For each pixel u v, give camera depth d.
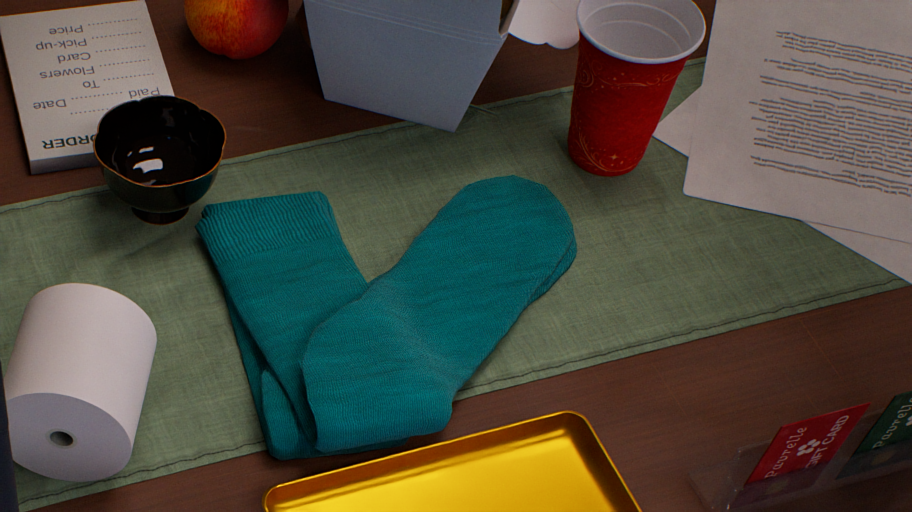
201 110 1.029
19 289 1.009
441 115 1.094
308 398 0.907
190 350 0.985
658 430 0.963
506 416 0.965
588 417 0.967
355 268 1.004
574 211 1.064
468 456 0.940
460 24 1.015
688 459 0.951
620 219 1.062
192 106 1.032
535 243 1.024
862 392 0.985
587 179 1.083
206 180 1.002
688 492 0.937
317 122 1.107
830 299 1.027
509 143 1.100
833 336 1.011
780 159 1.098
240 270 1.002
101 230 1.040
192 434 0.948
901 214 1.071
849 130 1.117
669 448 0.955
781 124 1.119
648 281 1.031
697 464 0.949
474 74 1.051
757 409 0.975
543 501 0.925
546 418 0.943
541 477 0.935
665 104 1.043
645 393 0.979
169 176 1.048
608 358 0.993
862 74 1.151
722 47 1.164
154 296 1.009
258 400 0.958
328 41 1.070
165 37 1.153
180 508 0.919
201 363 0.979
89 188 1.062
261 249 1.013
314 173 1.077
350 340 0.939
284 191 1.066
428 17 1.019
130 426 0.886
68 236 1.036
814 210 1.071
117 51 1.123
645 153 1.099
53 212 1.048
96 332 0.889
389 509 0.918
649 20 1.045
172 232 1.041
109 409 0.870
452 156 1.091
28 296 1.006
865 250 1.052
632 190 1.078
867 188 1.084
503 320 0.987
